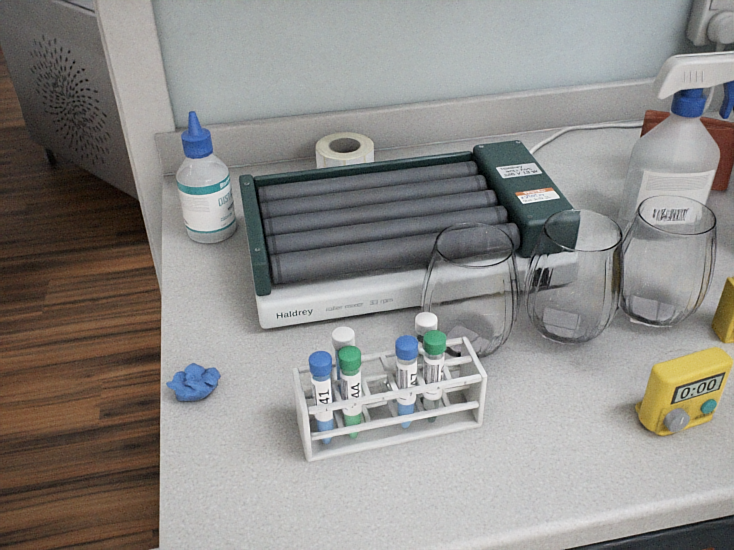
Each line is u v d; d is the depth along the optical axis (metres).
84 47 2.165
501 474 0.635
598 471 0.636
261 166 1.055
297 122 1.034
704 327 0.775
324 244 0.787
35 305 2.251
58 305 2.249
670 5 1.065
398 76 1.045
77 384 1.989
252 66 0.994
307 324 0.790
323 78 1.024
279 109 1.037
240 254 0.891
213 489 0.628
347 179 0.876
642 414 0.666
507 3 1.015
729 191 0.981
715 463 0.640
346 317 0.798
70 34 2.180
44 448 1.822
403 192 0.856
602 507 0.608
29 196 2.743
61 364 2.050
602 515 0.603
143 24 0.923
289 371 0.736
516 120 1.103
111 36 0.924
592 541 0.614
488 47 1.047
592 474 0.633
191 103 1.007
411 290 0.781
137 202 2.697
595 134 1.111
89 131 2.508
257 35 0.972
